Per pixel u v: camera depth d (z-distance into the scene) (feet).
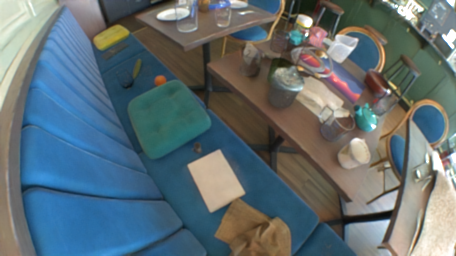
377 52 2.285
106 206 0.710
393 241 0.791
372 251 2.501
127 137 1.995
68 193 0.509
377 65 2.419
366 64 2.598
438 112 1.534
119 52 3.224
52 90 0.758
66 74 1.102
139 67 2.812
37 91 0.566
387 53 4.919
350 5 4.970
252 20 2.451
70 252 0.296
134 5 7.890
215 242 1.556
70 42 1.643
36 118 0.498
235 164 2.048
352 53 2.749
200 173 1.932
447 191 0.726
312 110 1.452
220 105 4.465
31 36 0.776
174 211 1.700
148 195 1.380
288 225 1.686
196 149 1.993
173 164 1.984
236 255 1.489
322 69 1.791
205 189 1.838
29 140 0.396
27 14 0.616
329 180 1.157
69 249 0.301
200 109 2.186
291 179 3.522
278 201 1.835
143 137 1.899
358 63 2.742
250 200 1.827
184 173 1.938
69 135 0.769
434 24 3.790
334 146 1.268
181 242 1.160
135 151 2.053
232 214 1.694
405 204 0.967
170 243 1.009
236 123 4.197
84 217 0.497
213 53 5.758
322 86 1.501
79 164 0.711
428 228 0.700
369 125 1.259
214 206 1.745
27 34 0.695
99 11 3.212
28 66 0.506
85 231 0.444
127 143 1.854
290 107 1.450
